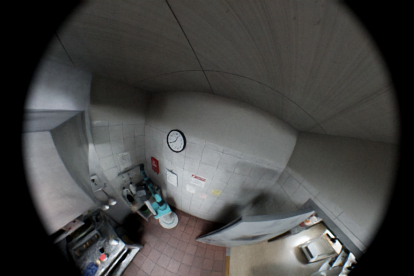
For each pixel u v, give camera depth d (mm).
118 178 446
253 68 190
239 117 667
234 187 804
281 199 441
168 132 838
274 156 650
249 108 632
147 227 465
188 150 822
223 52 155
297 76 97
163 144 888
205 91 644
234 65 215
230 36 83
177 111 770
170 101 767
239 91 457
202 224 1025
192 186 923
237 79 319
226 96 644
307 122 279
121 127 503
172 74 358
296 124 441
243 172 749
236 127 688
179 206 1179
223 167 780
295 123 439
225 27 57
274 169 670
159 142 899
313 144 299
